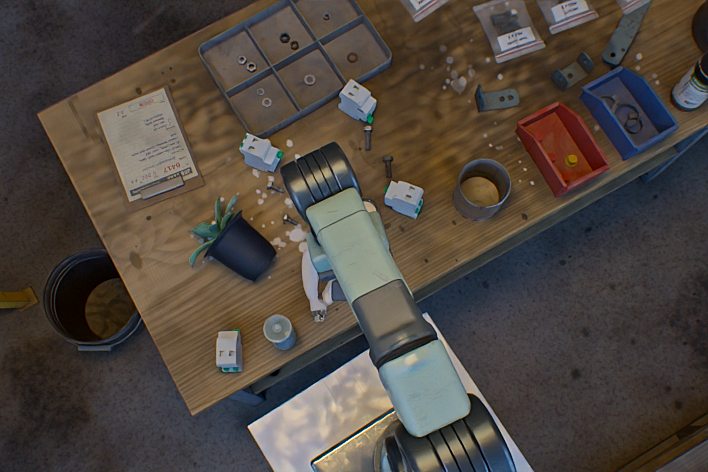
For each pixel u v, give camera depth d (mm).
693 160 2514
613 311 2403
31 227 2493
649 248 2448
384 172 1626
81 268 2297
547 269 2437
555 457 2304
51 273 2198
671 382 2351
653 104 1596
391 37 1697
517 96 1657
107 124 1655
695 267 2432
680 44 1684
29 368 2388
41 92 2603
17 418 2353
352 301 810
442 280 2149
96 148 1647
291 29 1701
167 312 1563
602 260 2441
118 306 2425
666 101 1654
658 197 2487
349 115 1657
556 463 2300
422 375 775
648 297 2412
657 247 2449
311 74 1676
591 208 2482
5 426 2348
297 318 1556
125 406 2357
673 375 2355
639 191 2492
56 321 2202
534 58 1681
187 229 1603
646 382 2352
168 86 1678
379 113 1656
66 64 2625
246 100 1664
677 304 2406
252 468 2309
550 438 2317
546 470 2296
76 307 2365
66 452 2328
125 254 1592
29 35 2653
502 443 762
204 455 2320
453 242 1588
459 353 2380
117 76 1685
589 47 1685
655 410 2332
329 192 858
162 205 1616
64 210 2505
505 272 2437
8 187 2526
